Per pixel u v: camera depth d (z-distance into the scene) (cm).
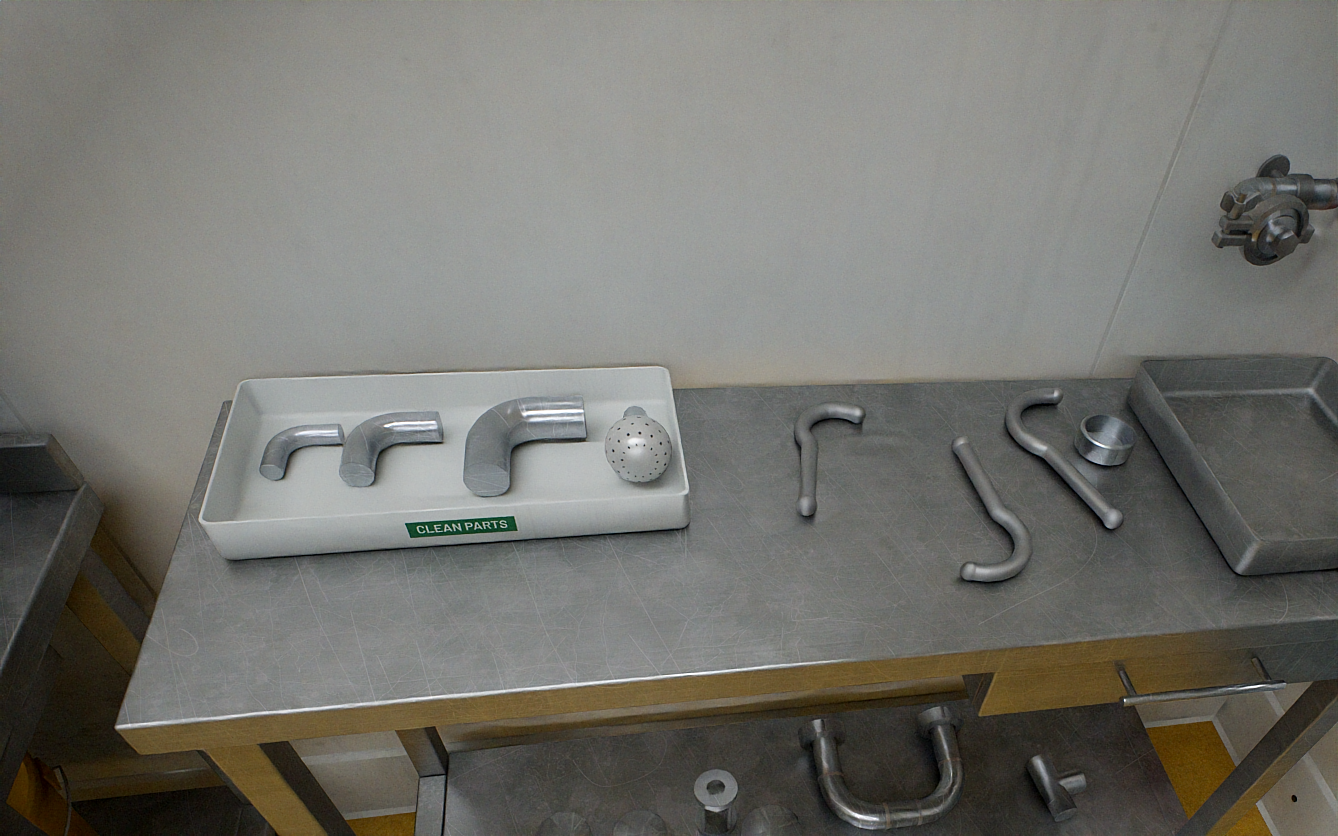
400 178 80.2
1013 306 103.5
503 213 84.3
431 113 76.6
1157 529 91.6
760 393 98.0
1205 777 183.9
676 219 87.9
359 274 86.2
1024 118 86.7
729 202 87.6
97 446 95.1
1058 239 97.7
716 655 75.4
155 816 131.6
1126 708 159.1
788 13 75.9
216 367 90.8
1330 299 111.6
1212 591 86.9
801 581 81.6
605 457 88.5
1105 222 97.2
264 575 75.3
